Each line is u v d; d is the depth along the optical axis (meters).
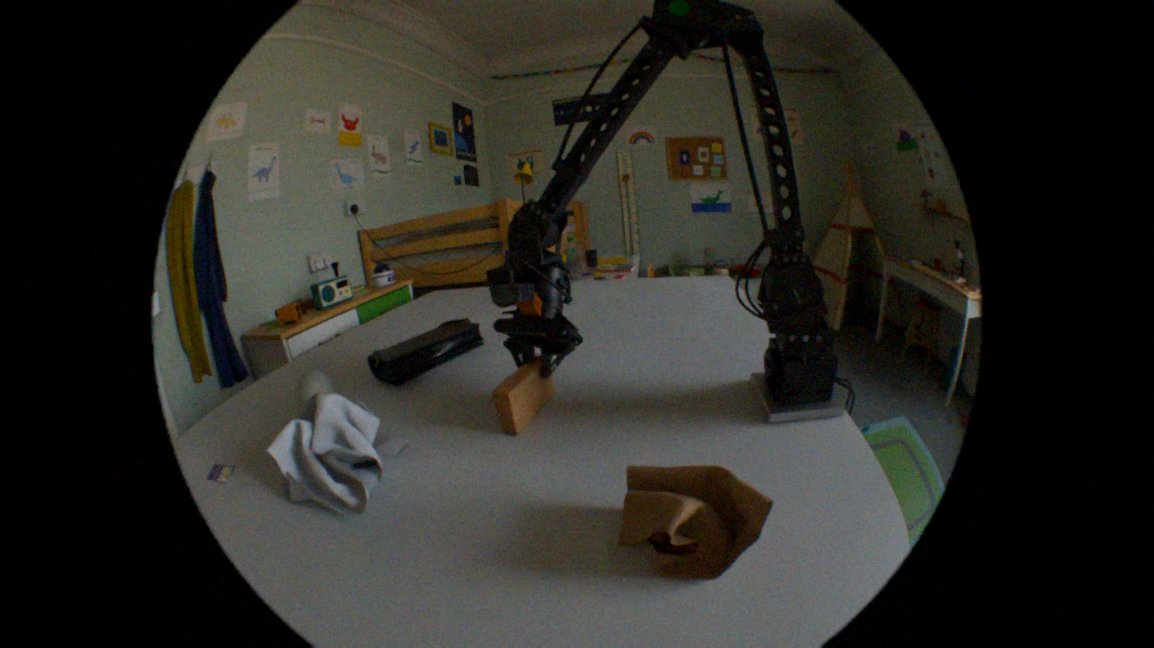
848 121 2.376
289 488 0.285
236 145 0.809
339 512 0.292
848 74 1.969
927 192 1.382
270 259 1.165
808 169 2.736
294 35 0.818
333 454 0.321
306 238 1.384
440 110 2.502
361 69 1.521
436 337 0.680
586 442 0.415
